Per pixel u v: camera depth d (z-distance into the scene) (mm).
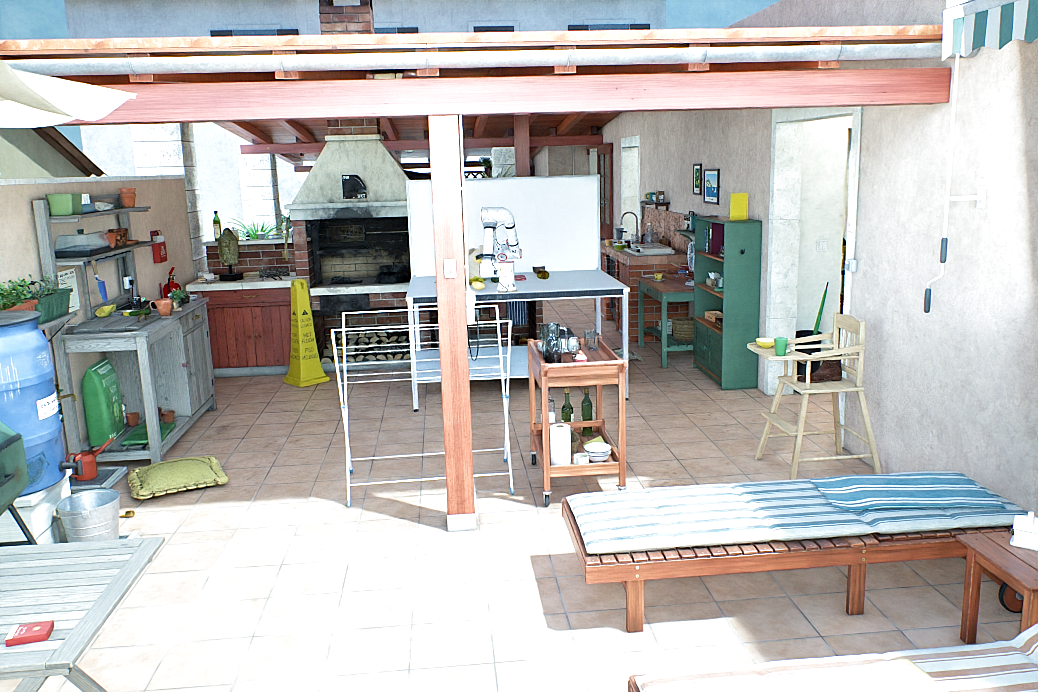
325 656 3273
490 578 3855
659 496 3759
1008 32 3297
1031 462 3691
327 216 7611
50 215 5242
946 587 3654
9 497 3477
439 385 7316
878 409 4989
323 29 7548
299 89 3864
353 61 3663
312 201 7630
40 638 2088
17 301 4586
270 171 12305
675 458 5342
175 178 7863
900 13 4555
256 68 3650
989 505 3522
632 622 3364
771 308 6558
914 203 4507
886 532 3414
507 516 4533
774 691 2327
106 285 6139
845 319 4915
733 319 6791
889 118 4716
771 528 3414
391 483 5060
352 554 4138
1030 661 2456
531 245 7591
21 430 3881
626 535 3388
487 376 6626
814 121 6507
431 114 3940
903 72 4107
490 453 5539
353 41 3729
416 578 3876
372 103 3905
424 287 6846
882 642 3256
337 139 7720
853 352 4844
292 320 7463
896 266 4716
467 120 11709
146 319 5563
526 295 6400
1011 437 3815
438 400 6843
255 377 7802
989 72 3848
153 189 7244
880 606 3516
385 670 3170
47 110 2456
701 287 7330
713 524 3451
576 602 3621
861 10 4966
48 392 4010
